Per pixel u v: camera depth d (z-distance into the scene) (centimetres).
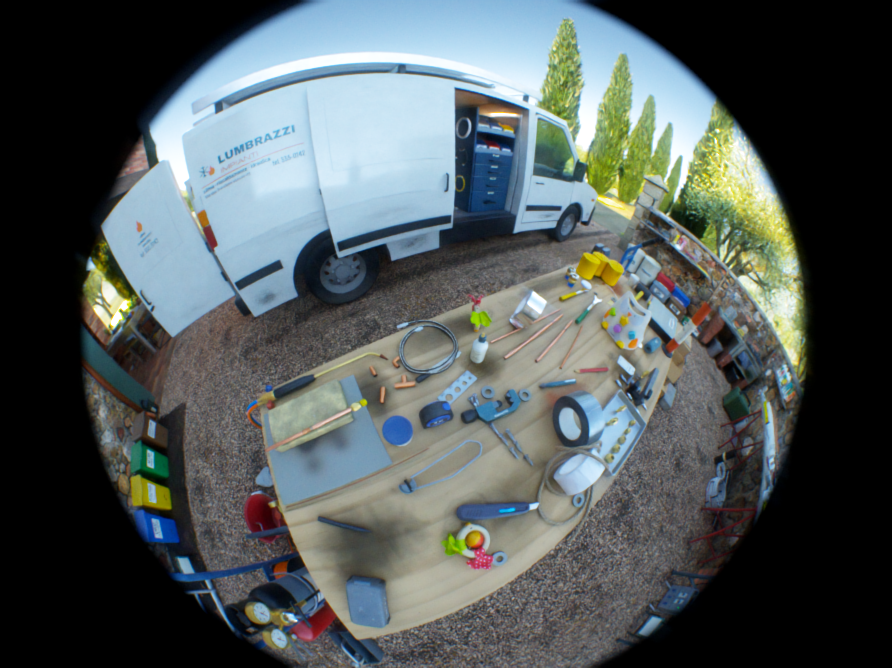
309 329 170.6
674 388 128.1
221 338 157.4
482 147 154.5
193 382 118.4
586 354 59.5
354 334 168.7
